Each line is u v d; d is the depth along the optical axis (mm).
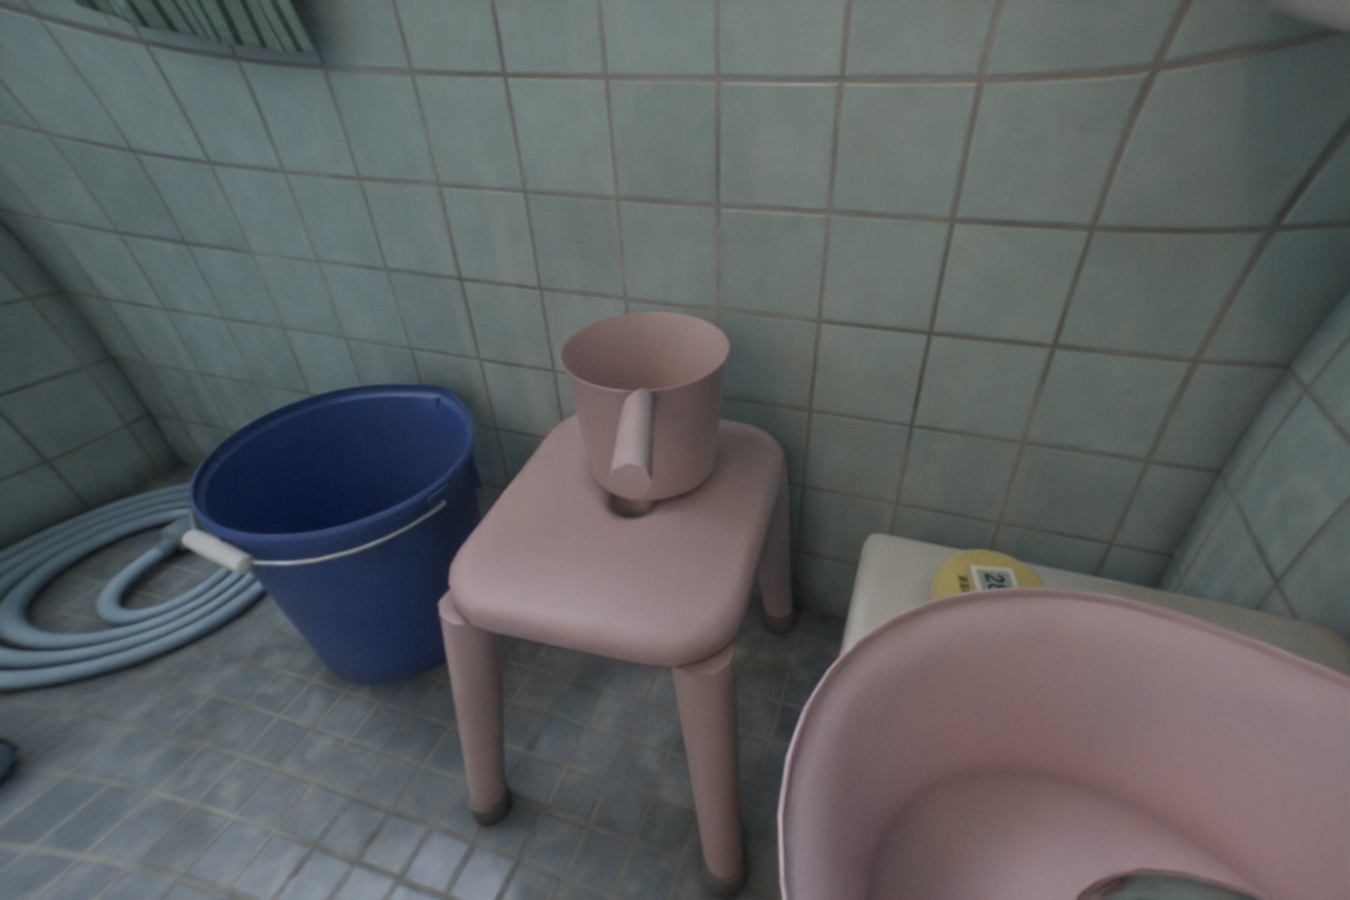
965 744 390
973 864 362
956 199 612
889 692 351
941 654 364
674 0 601
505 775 790
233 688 902
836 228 661
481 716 650
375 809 766
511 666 909
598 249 760
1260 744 345
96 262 1062
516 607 558
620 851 720
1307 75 515
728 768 594
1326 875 344
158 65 828
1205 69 521
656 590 567
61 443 1154
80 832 782
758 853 713
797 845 281
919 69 569
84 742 862
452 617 588
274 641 960
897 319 690
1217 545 650
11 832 795
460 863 718
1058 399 681
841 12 565
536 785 779
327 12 718
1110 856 366
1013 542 790
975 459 748
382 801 773
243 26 722
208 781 806
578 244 766
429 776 793
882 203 634
